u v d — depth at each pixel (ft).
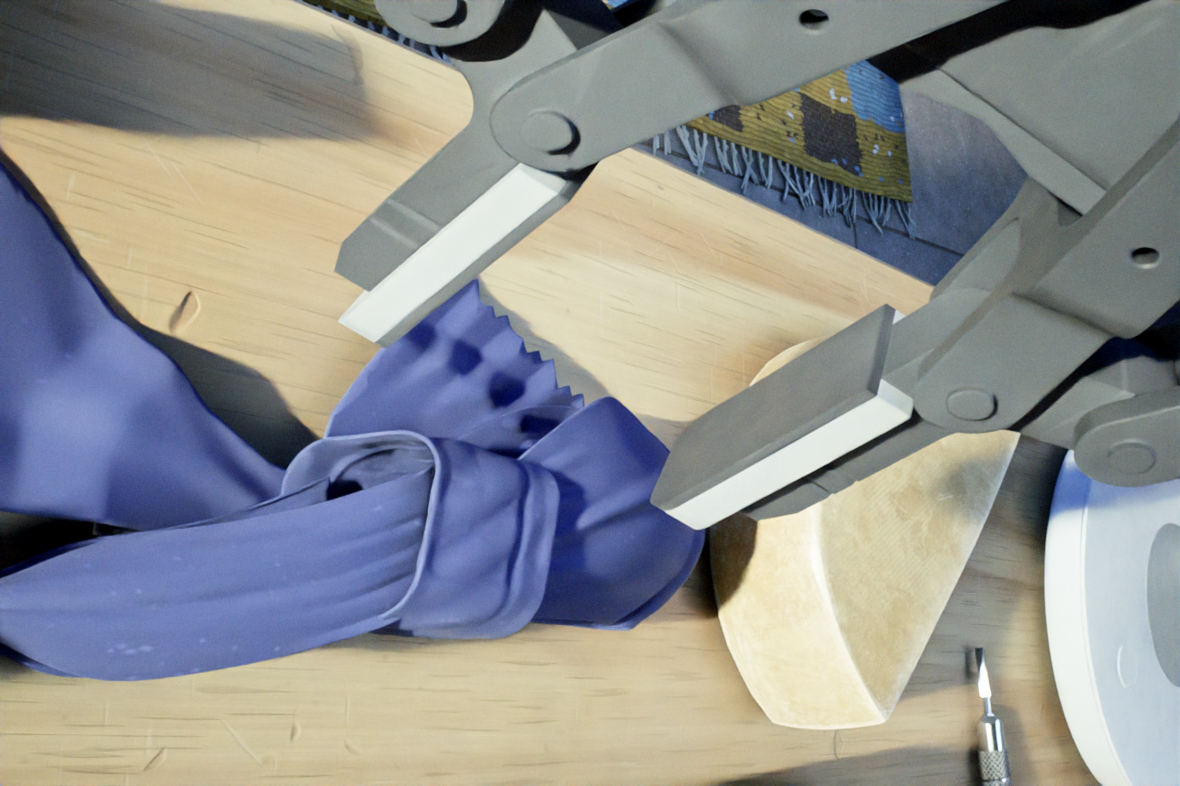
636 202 1.016
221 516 0.658
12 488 0.594
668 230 1.040
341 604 0.618
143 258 0.690
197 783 0.655
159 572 0.572
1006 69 0.405
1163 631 1.540
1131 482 0.506
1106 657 1.389
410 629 0.651
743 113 4.779
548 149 0.453
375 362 0.767
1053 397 0.505
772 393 0.579
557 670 0.865
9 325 0.622
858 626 0.952
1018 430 0.520
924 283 1.361
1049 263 0.436
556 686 0.861
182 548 0.588
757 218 1.139
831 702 0.956
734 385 1.069
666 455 0.854
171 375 0.664
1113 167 0.420
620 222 0.997
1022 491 1.445
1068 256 0.425
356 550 0.628
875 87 5.616
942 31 0.401
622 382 0.966
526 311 0.904
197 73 0.734
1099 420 0.494
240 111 0.753
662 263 1.027
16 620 0.538
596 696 0.887
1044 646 1.427
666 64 0.426
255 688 0.693
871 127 5.510
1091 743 1.393
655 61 0.426
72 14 0.677
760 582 0.955
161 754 0.644
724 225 1.100
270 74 0.773
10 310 0.624
